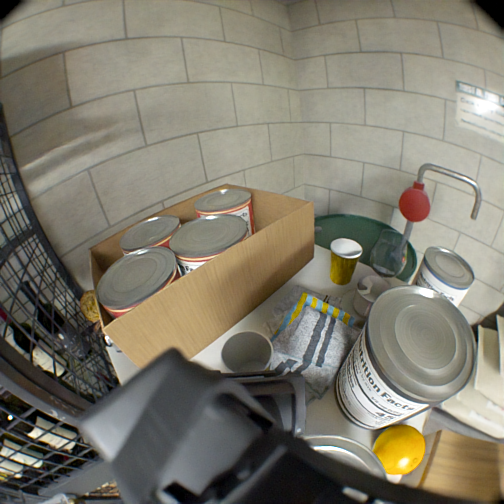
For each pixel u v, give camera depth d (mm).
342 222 1007
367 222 985
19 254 344
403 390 125
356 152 885
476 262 606
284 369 322
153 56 383
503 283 483
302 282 503
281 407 155
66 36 156
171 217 487
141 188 587
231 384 56
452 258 242
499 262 486
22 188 286
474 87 243
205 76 539
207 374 55
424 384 122
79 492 145
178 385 52
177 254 347
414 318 182
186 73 489
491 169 378
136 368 353
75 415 145
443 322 164
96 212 505
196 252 340
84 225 489
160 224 463
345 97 738
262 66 662
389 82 535
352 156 915
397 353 157
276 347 344
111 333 225
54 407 120
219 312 355
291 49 702
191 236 388
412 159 682
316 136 996
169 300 277
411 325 176
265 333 401
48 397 121
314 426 242
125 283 296
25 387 95
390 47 405
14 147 232
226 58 543
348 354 270
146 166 567
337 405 260
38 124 260
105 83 340
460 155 480
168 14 303
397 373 141
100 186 484
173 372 56
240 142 788
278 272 438
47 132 293
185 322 310
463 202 568
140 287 284
